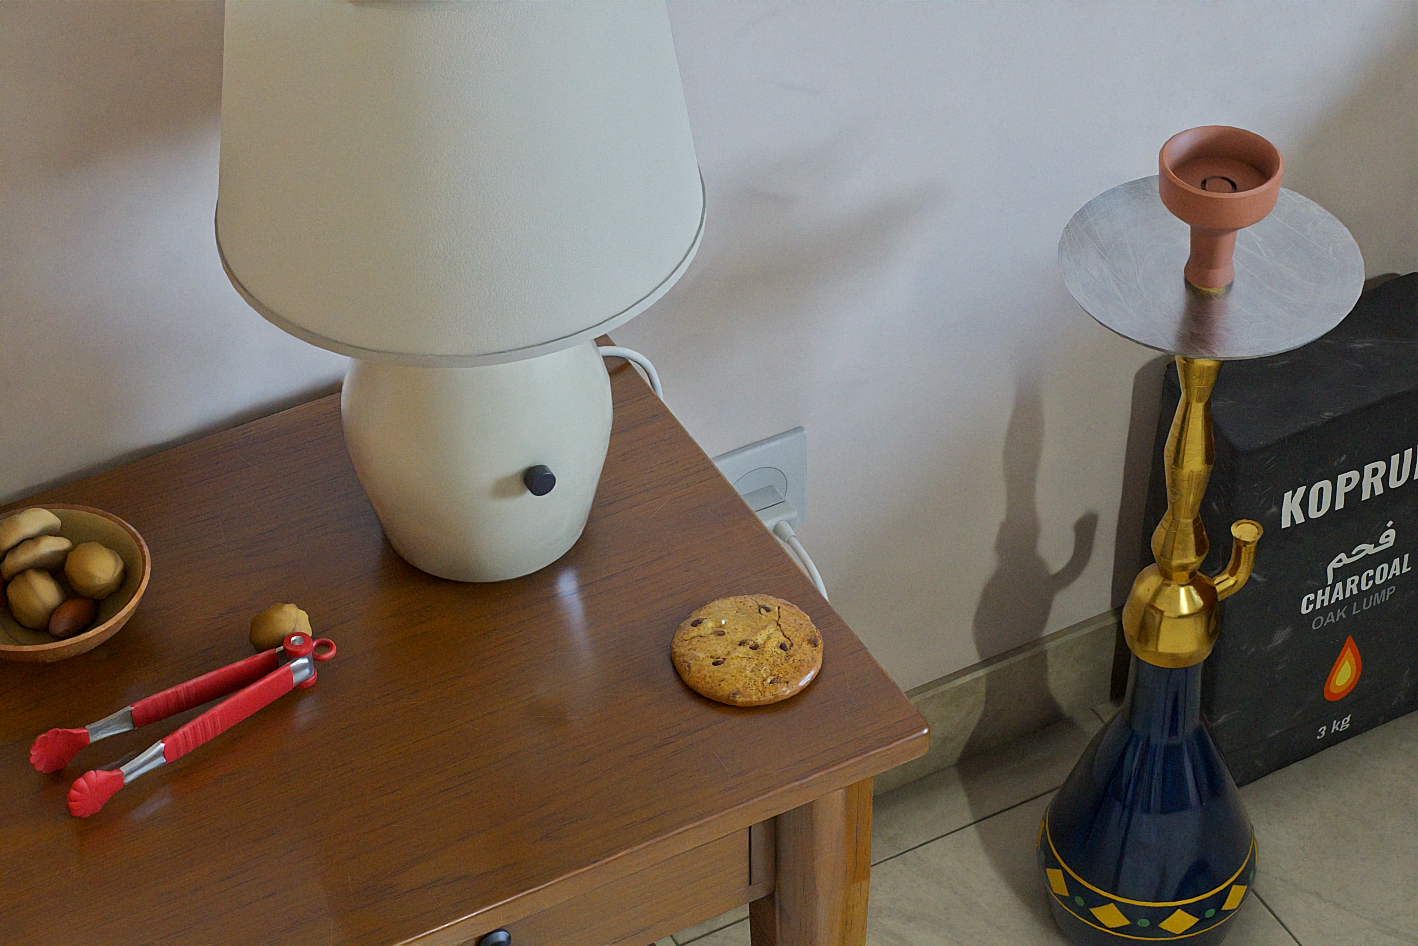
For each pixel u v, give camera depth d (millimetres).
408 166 1589
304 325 1663
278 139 1615
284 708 1778
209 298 1932
